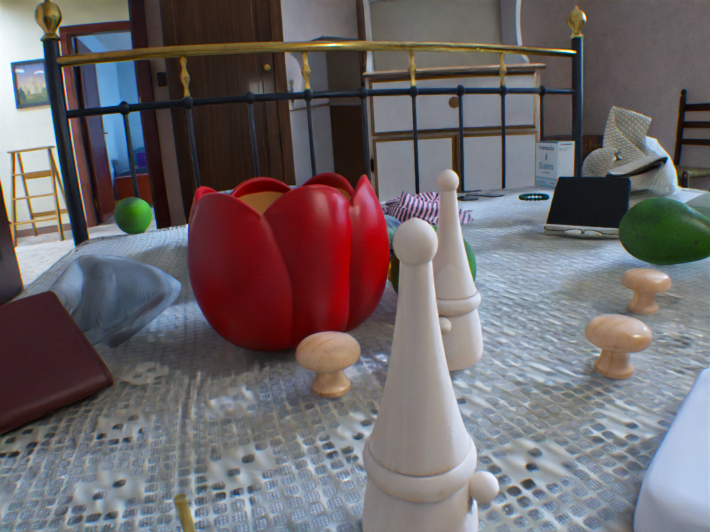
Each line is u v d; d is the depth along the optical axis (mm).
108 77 6850
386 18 1863
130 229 801
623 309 350
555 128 3448
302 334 293
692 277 405
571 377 258
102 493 198
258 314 278
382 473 135
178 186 2665
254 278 270
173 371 317
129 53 915
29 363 258
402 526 135
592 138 2909
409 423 131
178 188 2668
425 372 129
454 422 135
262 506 182
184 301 437
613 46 3009
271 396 266
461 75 1459
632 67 2898
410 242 121
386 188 1573
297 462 218
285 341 298
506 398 259
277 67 2119
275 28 2073
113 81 7278
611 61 3054
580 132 1341
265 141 2190
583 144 2891
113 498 186
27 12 4002
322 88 2218
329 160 2314
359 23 2193
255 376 290
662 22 2606
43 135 4338
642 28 2755
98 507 180
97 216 5221
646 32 2733
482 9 1821
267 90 2130
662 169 625
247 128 2143
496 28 1837
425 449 130
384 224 323
